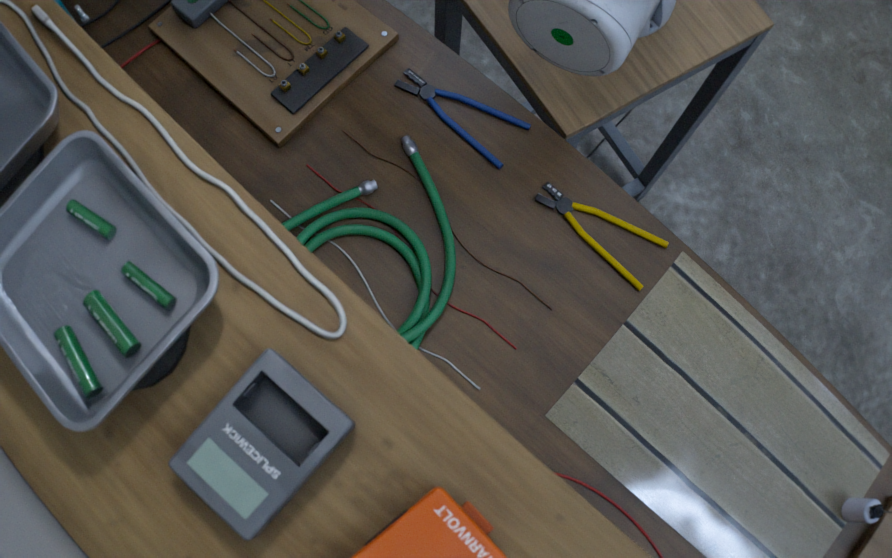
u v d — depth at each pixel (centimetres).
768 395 93.3
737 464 90.9
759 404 92.9
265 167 99.9
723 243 193.0
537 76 104.4
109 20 106.0
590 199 99.6
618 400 92.9
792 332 187.3
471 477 44.1
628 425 92.1
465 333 94.8
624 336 95.0
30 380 40.9
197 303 42.3
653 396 93.1
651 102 202.9
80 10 102.8
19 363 41.1
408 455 44.4
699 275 97.2
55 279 45.3
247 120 101.6
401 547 40.5
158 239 46.1
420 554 40.5
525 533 43.3
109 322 43.3
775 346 94.9
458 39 129.2
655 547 88.0
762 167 198.9
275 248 47.4
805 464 90.9
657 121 201.4
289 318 46.3
